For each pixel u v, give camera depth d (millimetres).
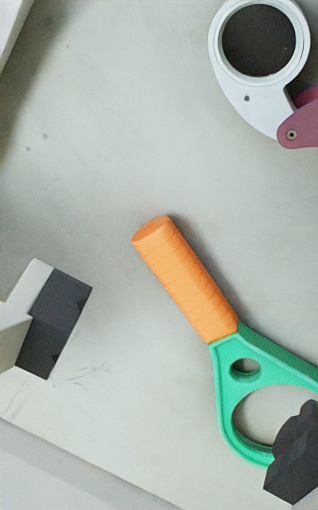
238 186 279
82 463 120
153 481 400
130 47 254
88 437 391
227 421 345
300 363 319
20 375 374
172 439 376
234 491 390
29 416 391
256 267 300
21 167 298
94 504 116
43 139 287
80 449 398
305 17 224
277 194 277
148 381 355
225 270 305
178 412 363
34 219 313
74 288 152
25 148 292
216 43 230
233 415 355
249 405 349
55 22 255
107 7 247
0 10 232
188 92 260
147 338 339
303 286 300
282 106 234
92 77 266
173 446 379
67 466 119
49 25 256
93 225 307
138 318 333
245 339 311
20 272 333
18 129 287
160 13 243
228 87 237
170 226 287
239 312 317
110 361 353
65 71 267
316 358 321
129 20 248
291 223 283
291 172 269
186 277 296
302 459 145
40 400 382
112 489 118
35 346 153
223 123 264
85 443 394
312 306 305
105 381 362
